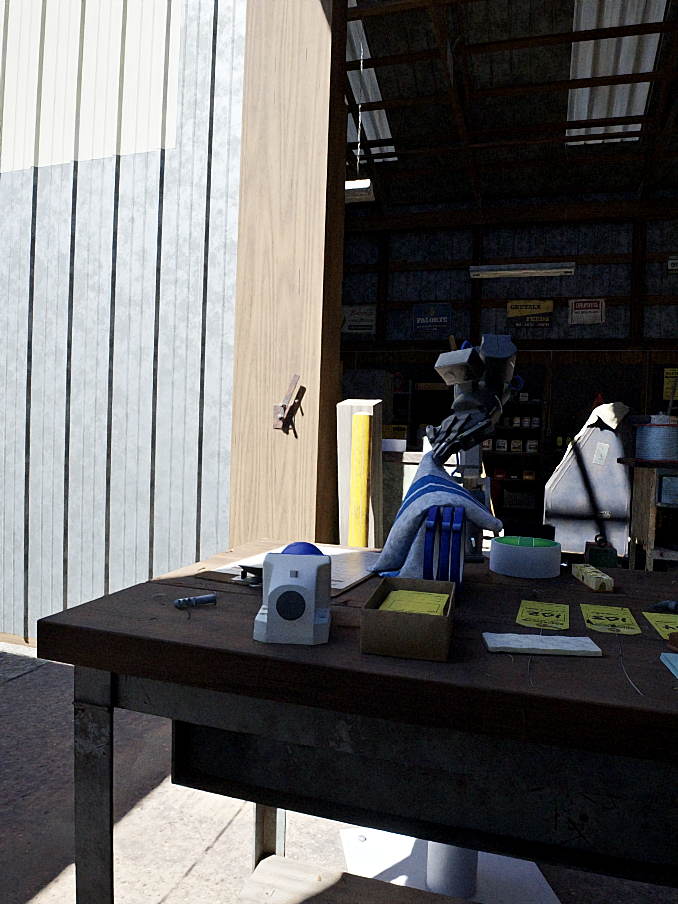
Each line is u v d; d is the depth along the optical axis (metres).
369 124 8.320
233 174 2.562
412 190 9.462
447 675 0.564
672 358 8.522
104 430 2.752
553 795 0.652
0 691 2.420
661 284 8.728
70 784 1.803
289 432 2.452
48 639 0.677
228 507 2.601
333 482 2.628
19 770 1.862
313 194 2.402
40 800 1.714
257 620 0.644
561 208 8.880
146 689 0.669
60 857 1.483
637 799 0.526
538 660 0.609
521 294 9.283
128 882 1.411
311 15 2.388
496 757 0.561
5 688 2.450
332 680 0.580
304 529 2.442
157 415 2.692
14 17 2.888
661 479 3.015
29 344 2.877
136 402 2.722
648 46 6.678
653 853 0.623
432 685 0.553
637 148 8.101
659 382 8.576
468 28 6.806
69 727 2.156
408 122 8.199
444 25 5.571
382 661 0.595
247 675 0.606
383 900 1.099
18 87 2.885
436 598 0.709
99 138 2.753
